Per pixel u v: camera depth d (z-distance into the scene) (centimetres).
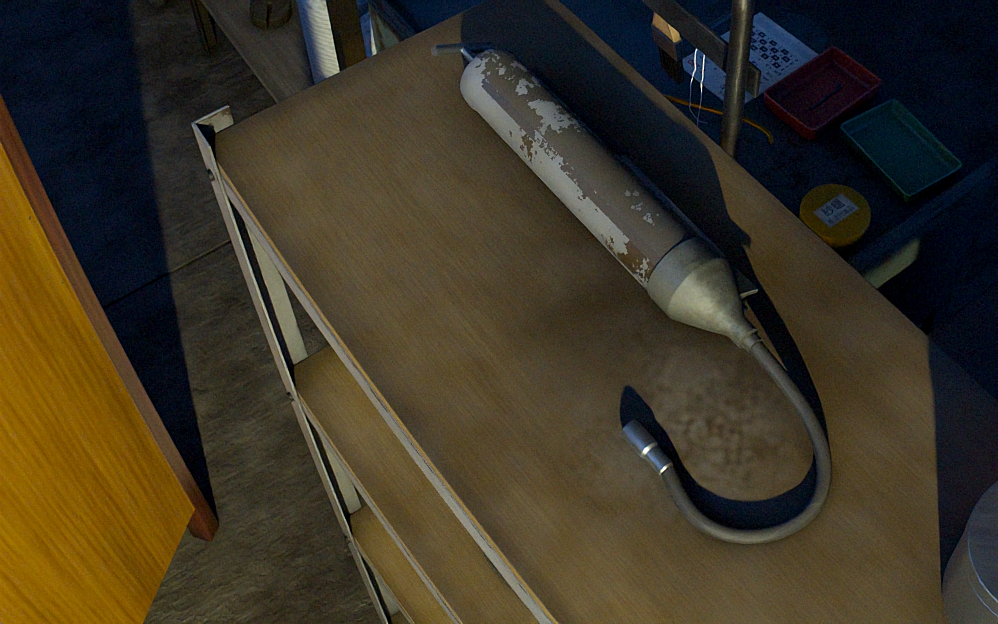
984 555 69.9
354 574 194.5
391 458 120.4
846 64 156.3
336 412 123.8
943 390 86.9
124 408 163.2
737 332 86.0
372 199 97.9
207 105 267.4
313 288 91.7
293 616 188.6
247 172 99.4
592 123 101.7
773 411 85.6
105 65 275.3
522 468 82.0
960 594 72.1
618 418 84.9
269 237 94.9
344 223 96.1
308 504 203.0
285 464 208.1
